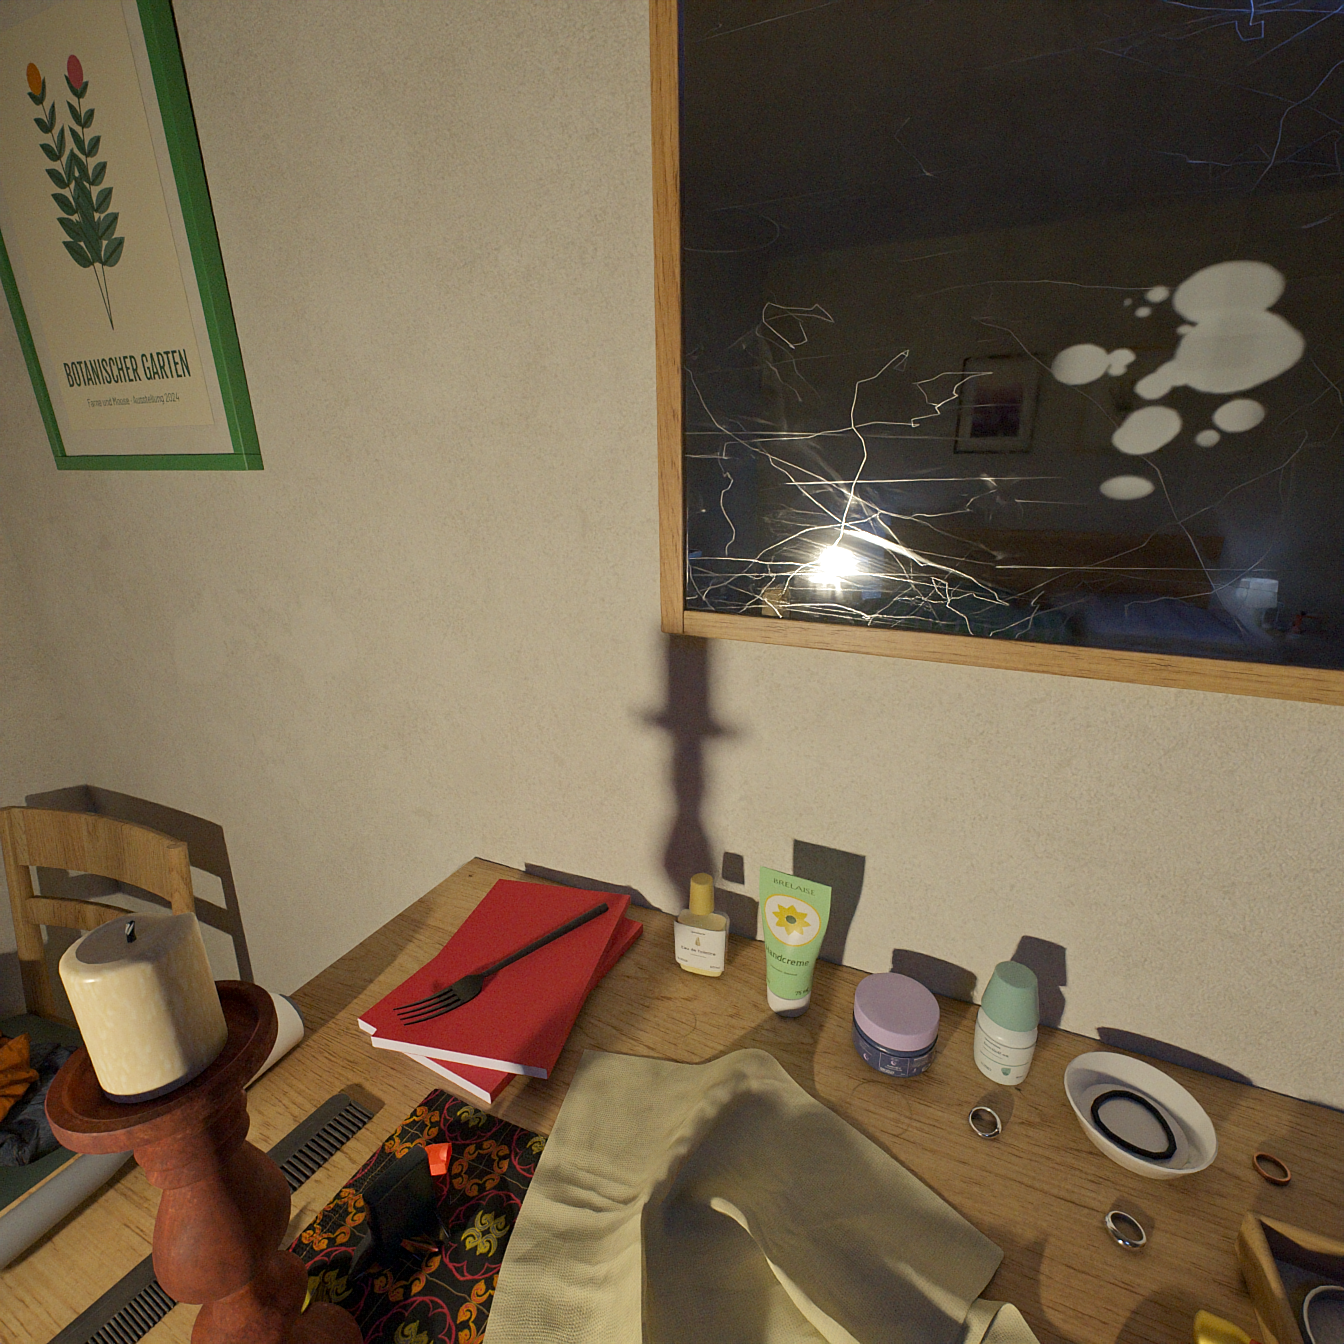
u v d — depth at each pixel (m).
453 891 0.723
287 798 0.919
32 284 0.805
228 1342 0.288
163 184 0.671
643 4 0.461
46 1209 0.388
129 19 0.628
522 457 0.606
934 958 0.577
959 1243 0.394
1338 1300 0.362
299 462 0.725
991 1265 0.382
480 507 0.641
